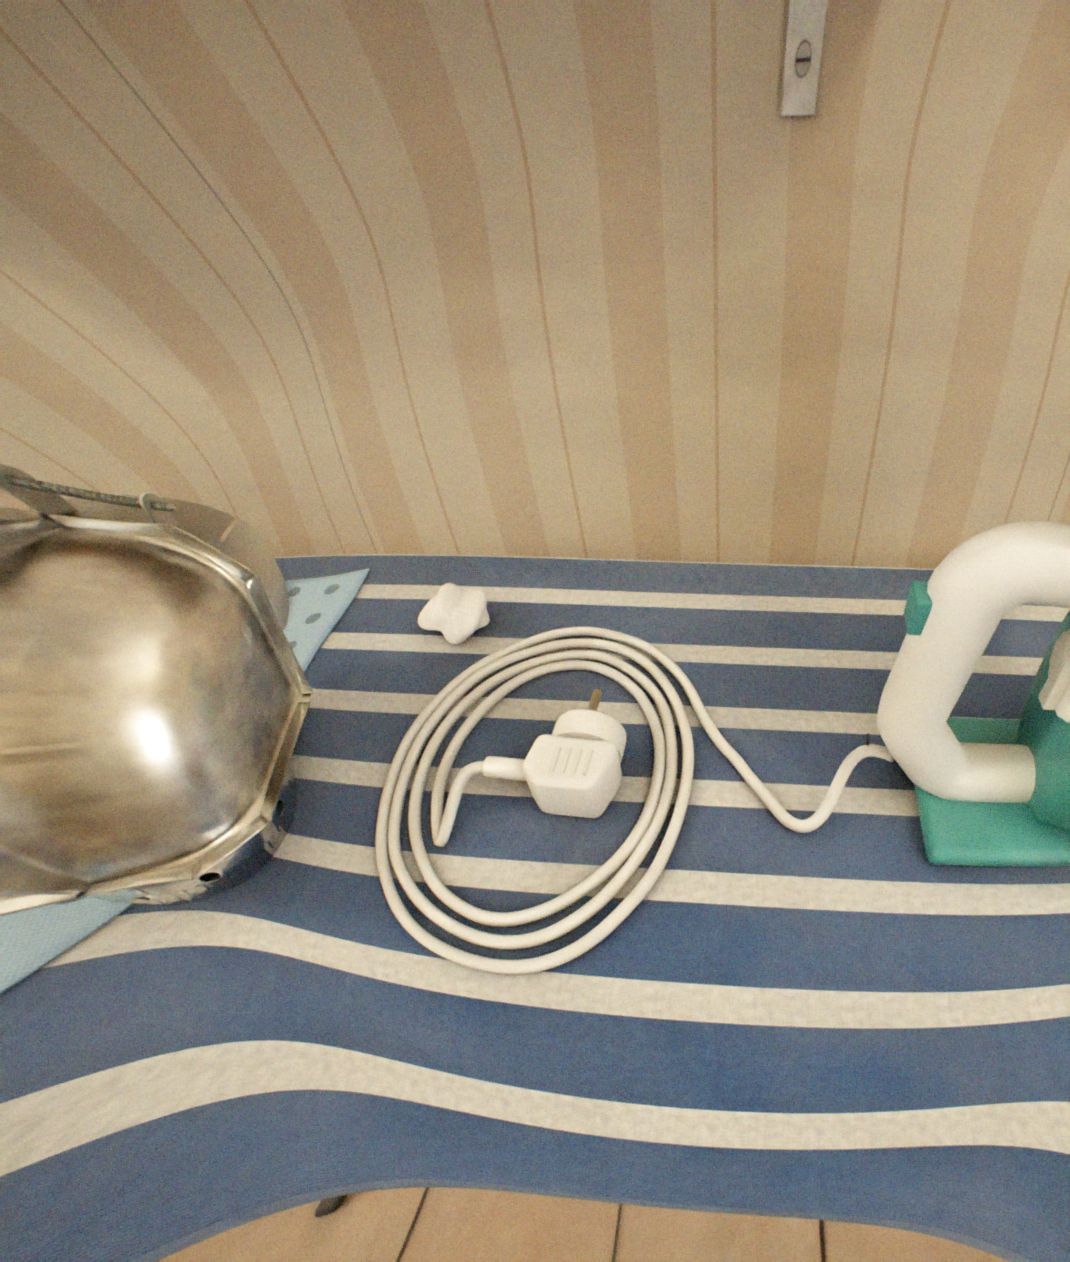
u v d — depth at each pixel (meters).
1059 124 0.292
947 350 0.379
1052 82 0.285
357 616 0.420
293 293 0.364
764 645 0.397
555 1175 0.205
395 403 0.424
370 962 0.262
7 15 0.327
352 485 0.475
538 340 0.391
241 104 0.317
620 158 0.307
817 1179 0.205
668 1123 0.221
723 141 0.299
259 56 0.307
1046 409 0.399
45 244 0.376
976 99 0.285
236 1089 0.226
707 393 0.412
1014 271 0.335
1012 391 0.394
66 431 0.454
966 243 0.327
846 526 0.478
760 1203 0.200
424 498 0.482
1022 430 0.413
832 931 0.274
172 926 0.268
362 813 0.315
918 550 0.490
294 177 0.327
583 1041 0.244
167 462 0.460
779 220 0.331
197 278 0.367
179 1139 0.221
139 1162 0.220
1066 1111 0.216
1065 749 0.265
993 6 0.274
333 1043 0.234
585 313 0.378
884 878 0.291
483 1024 0.247
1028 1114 0.216
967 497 0.454
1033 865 0.288
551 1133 0.217
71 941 0.267
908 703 0.258
